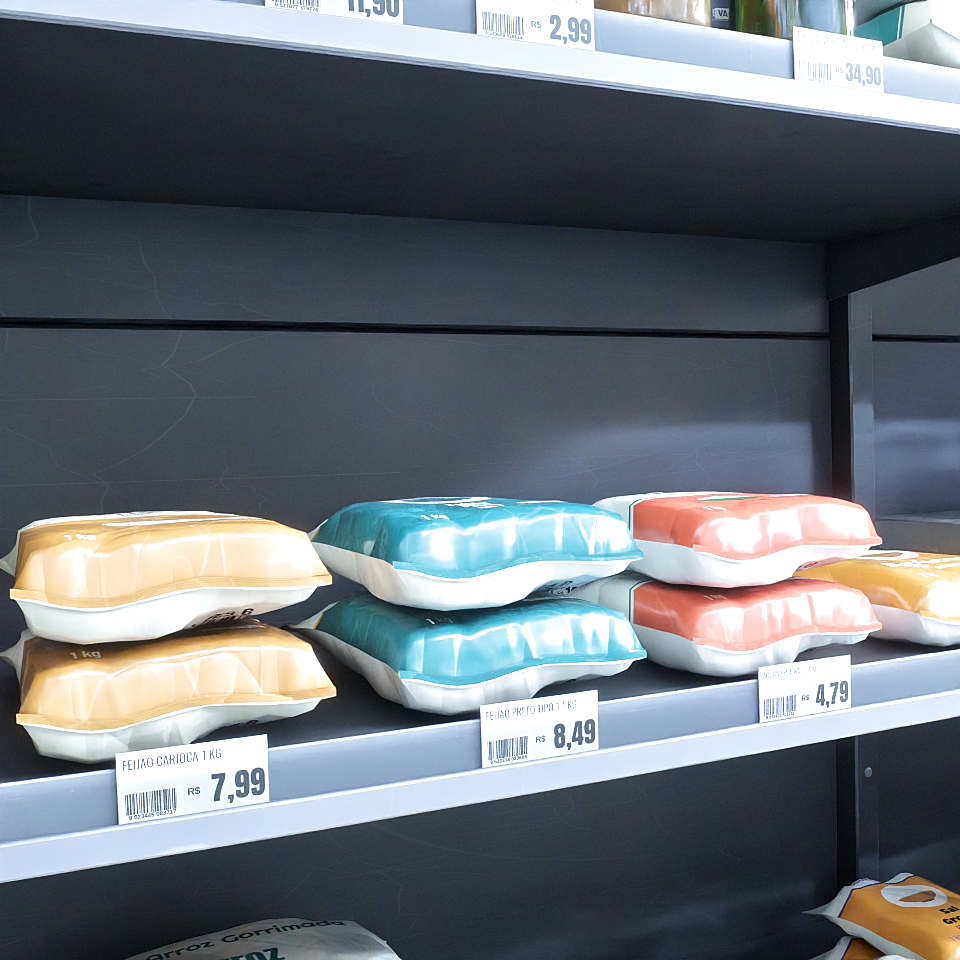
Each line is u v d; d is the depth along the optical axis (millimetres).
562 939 1045
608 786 1062
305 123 673
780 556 662
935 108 690
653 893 1086
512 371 1013
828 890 1179
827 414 1166
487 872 1011
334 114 656
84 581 500
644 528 690
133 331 875
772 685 648
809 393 1156
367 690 661
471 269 994
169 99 617
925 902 986
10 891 843
